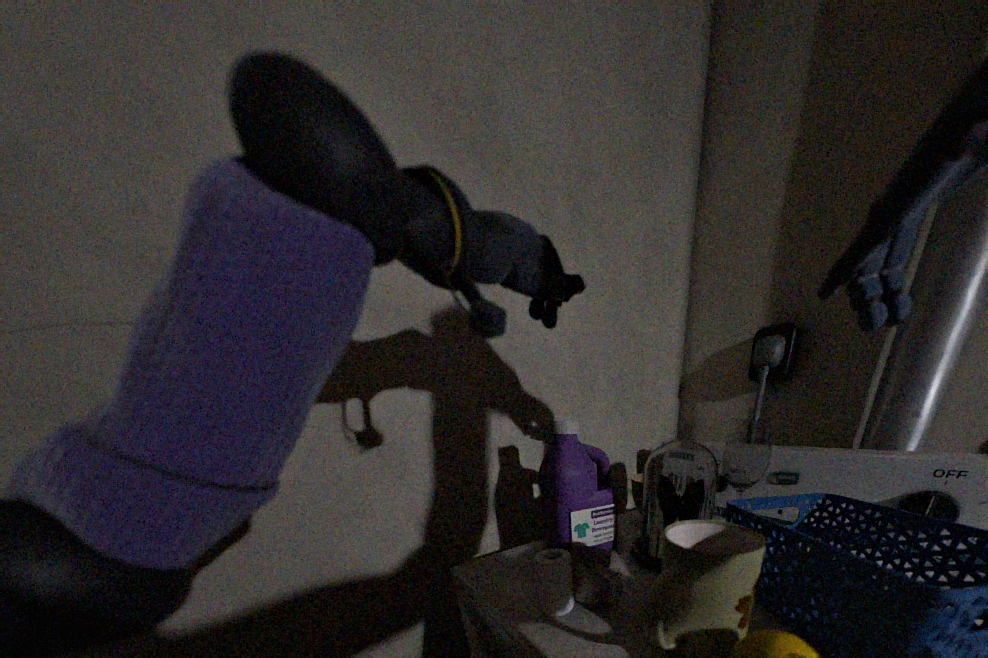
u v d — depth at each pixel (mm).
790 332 695
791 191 670
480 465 582
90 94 277
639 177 663
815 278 679
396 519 507
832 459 561
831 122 607
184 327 159
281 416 196
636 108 619
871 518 430
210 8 303
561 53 505
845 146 602
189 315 158
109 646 348
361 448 451
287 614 443
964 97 178
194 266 154
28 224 272
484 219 254
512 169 496
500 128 472
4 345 276
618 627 351
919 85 533
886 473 515
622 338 746
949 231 489
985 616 327
